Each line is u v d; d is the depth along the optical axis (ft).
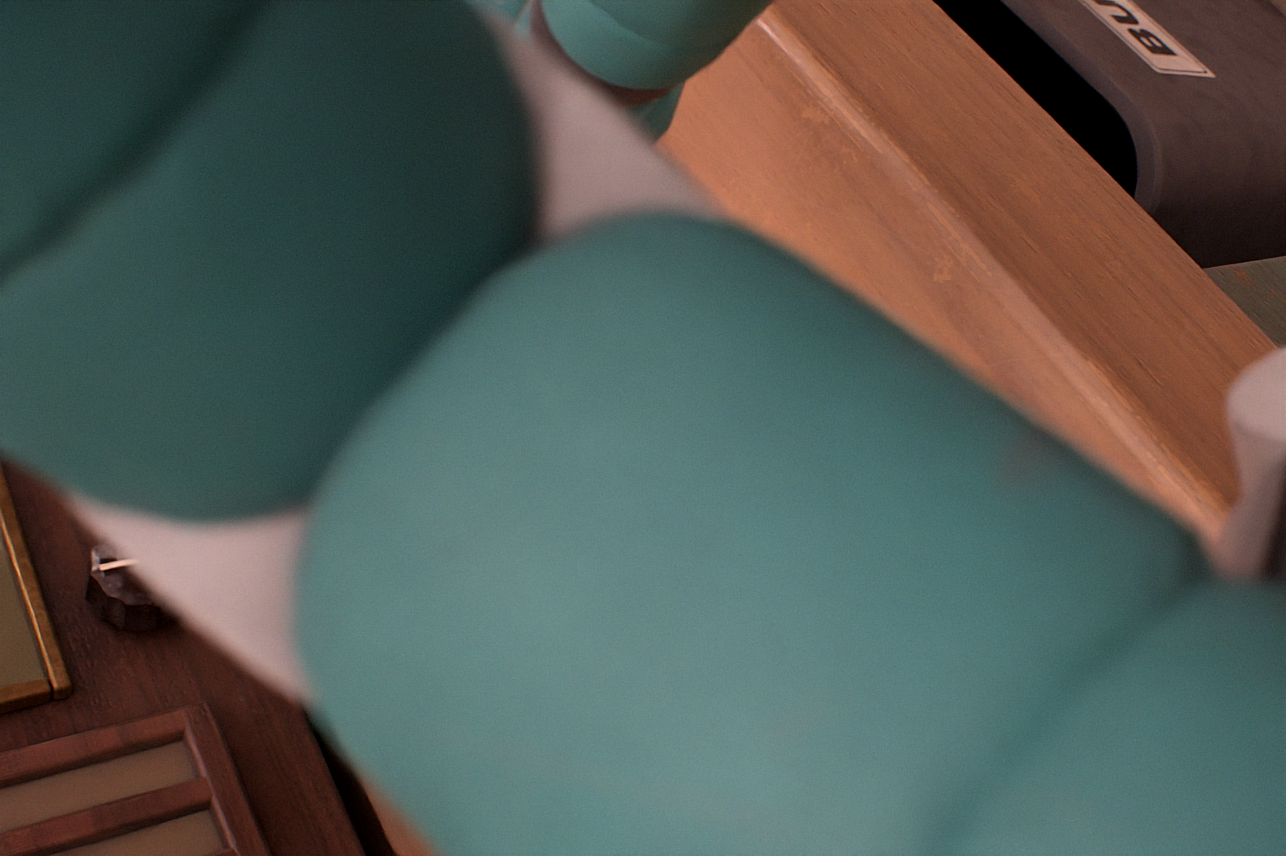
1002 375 0.657
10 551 1.328
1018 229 0.680
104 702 1.290
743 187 0.783
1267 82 3.068
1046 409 0.639
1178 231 2.774
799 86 0.736
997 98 0.774
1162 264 0.708
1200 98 2.806
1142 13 3.042
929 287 0.685
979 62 0.798
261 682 1.366
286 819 1.285
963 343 0.673
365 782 1.350
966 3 3.771
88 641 1.323
